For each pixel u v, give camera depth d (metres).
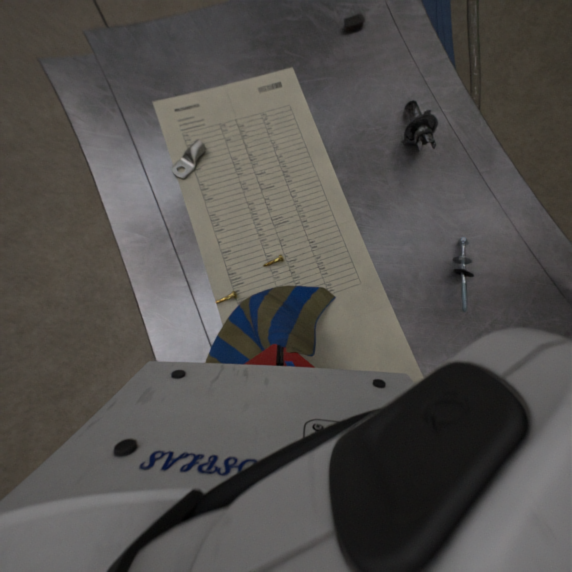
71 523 0.092
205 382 0.153
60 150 1.412
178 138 0.465
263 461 0.082
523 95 1.562
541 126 1.525
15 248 1.303
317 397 0.146
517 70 1.592
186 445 0.111
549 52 1.609
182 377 0.156
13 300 1.254
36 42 1.520
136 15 1.589
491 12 1.659
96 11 1.577
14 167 1.383
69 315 1.246
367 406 0.142
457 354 0.061
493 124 1.526
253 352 0.386
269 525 0.053
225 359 0.388
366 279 0.424
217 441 0.114
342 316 0.411
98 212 1.352
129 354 1.218
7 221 1.328
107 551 0.094
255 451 0.110
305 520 0.051
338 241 0.436
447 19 1.413
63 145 1.419
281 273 0.422
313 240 0.435
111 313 1.253
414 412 0.056
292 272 0.423
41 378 1.191
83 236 1.325
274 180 0.455
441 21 1.412
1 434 1.151
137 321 1.249
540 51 1.612
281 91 0.492
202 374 0.160
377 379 0.164
